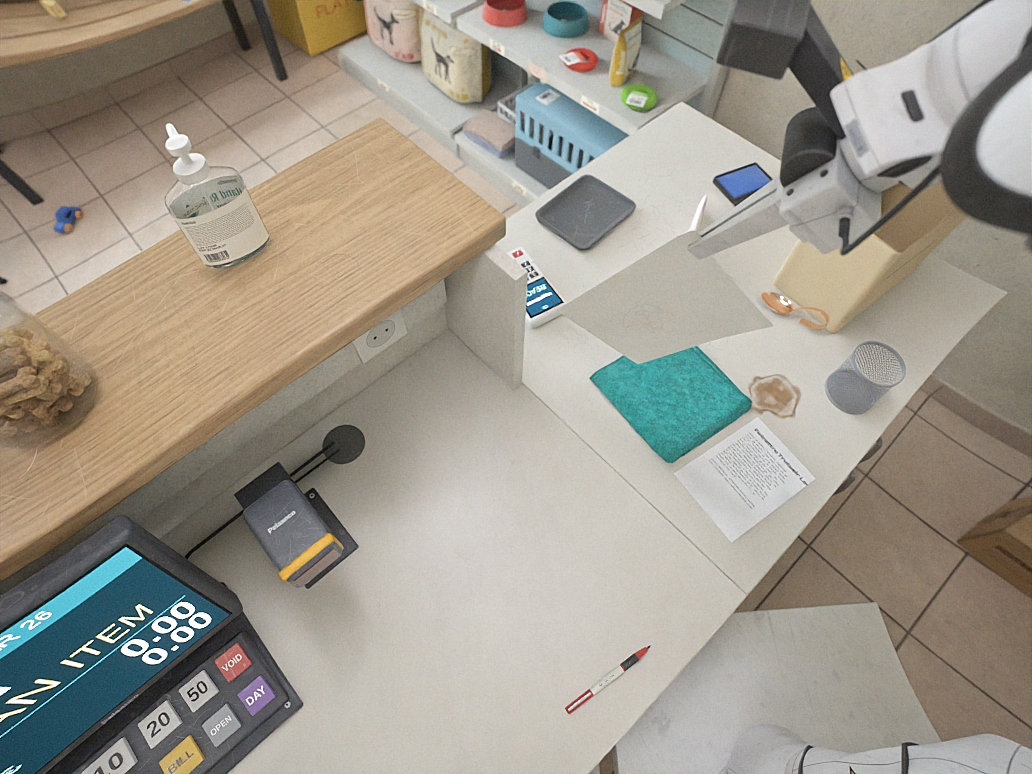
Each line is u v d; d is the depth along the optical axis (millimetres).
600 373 970
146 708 718
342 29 2734
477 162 2285
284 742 730
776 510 867
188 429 589
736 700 868
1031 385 1575
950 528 1595
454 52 2155
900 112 359
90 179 2370
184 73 2725
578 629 792
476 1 1950
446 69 2246
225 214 630
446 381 988
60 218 2191
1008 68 289
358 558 845
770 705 863
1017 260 1420
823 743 840
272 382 626
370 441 935
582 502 879
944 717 1387
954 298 1054
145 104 2613
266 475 760
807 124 440
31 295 2070
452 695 755
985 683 1423
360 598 817
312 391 842
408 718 742
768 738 802
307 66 2719
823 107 408
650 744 843
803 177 441
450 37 2134
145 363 628
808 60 385
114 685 639
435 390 979
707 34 1632
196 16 2618
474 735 732
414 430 943
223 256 671
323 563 671
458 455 920
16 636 532
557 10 1882
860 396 955
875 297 1028
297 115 2536
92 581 550
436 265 691
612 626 793
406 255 697
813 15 381
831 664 889
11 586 685
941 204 998
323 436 941
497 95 2383
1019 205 276
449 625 798
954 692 1410
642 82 1705
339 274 684
